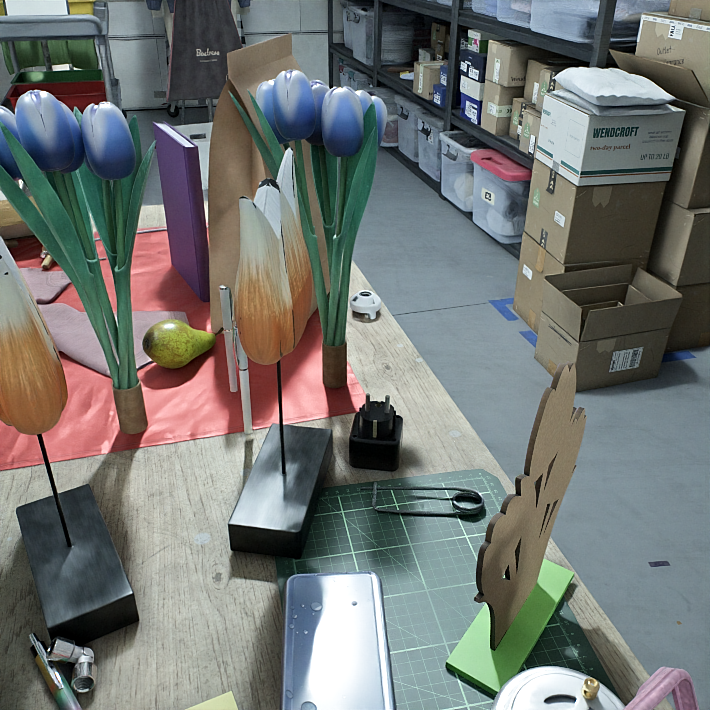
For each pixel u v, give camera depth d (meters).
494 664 0.504
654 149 2.185
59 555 0.557
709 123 2.113
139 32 5.302
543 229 2.443
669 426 2.109
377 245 3.281
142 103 5.546
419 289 2.887
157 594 0.565
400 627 0.538
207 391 0.810
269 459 0.656
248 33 5.516
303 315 0.548
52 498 0.612
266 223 0.479
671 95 2.027
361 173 0.647
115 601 0.521
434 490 0.669
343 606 0.540
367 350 0.895
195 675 0.505
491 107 3.171
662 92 2.031
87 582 0.535
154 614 0.549
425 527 0.627
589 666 0.511
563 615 0.549
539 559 0.548
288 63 0.880
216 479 0.684
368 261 3.122
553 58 3.033
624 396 2.242
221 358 0.872
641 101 2.032
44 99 0.531
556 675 0.371
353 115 0.621
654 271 2.434
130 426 0.734
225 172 0.825
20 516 0.593
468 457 0.716
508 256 3.189
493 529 0.409
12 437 0.734
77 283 0.653
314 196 0.930
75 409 0.777
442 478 0.684
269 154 0.675
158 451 0.719
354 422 0.703
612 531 1.738
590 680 0.360
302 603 0.542
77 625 0.513
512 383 2.298
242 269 0.487
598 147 2.144
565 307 2.186
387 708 0.470
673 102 2.240
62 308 0.933
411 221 3.554
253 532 0.585
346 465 0.704
